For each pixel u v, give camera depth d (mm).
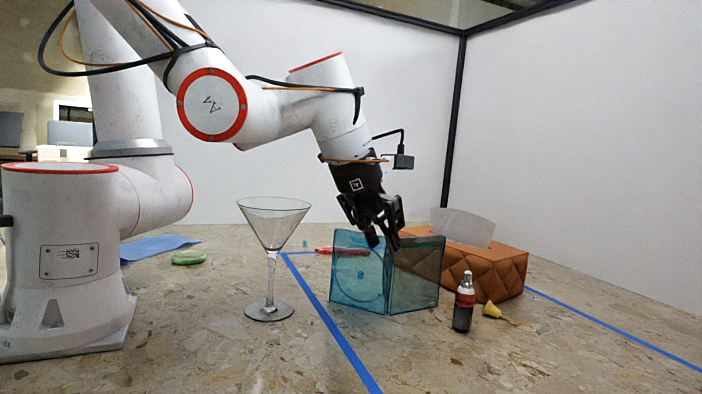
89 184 451
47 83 3569
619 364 539
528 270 946
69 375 417
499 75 1235
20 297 437
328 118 505
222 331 535
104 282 483
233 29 1071
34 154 3616
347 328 575
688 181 762
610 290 850
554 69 1048
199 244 928
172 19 409
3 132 3158
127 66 412
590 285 872
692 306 753
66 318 446
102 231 473
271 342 518
